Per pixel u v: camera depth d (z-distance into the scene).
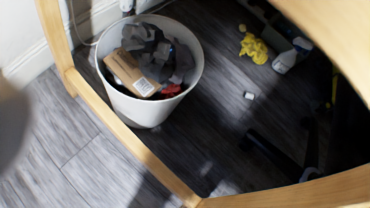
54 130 0.676
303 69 1.055
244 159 0.786
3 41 0.495
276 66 0.972
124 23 0.580
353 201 0.118
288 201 0.209
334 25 0.068
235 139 0.810
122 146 0.713
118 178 0.669
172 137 0.762
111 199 0.636
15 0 0.435
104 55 0.582
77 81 0.586
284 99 0.940
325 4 0.066
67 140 0.675
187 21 0.994
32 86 0.713
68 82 0.642
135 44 0.503
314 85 1.031
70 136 0.683
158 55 0.505
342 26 0.066
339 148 0.321
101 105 0.575
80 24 0.738
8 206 0.524
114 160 0.689
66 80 0.626
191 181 0.716
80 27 0.749
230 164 0.767
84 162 0.662
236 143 0.804
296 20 0.080
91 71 0.792
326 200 0.152
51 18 0.404
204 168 0.743
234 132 0.820
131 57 0.555
